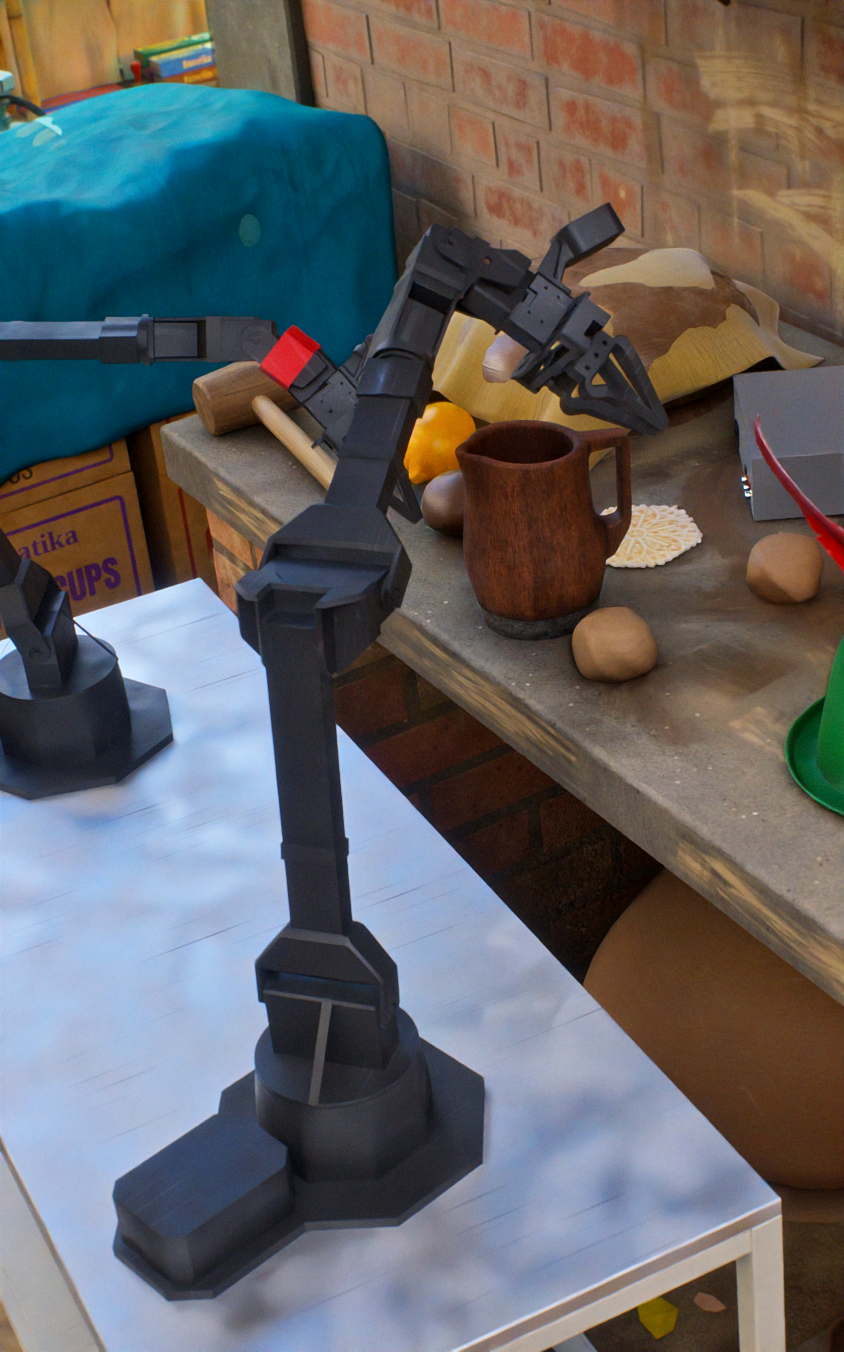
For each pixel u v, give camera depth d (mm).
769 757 1838
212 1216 1546
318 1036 1598
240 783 2112
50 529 3187
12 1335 2411
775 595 2037
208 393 2459
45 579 2158
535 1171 1628
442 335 1648
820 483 2169
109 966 1888
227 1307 1544
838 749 1771
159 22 5160
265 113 3201
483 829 2685
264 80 3624
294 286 3224
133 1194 1572
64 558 3217
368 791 2079
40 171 3199
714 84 2619
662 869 2667
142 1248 1572
